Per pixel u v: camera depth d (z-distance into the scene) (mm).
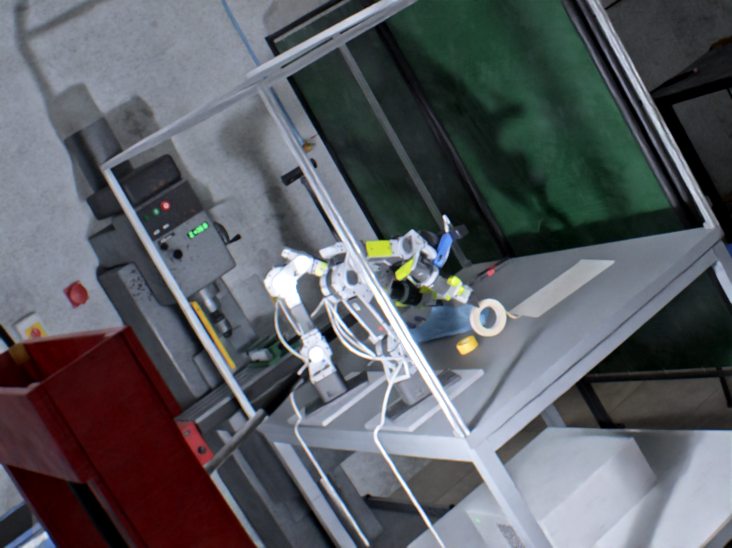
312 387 4150
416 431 3257
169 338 4749
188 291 4504
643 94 3544
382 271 3856
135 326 4842
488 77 4483
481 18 4358
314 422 3725
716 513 3502
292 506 4829
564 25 4092
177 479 1744
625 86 4091
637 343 4621
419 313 4359
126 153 3732
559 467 3890
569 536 3643
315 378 3804
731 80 5900
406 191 5205
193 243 4551
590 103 4181
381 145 5171
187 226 4550
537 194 4606
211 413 4462
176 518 1731
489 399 3215
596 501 3717
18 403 1708
